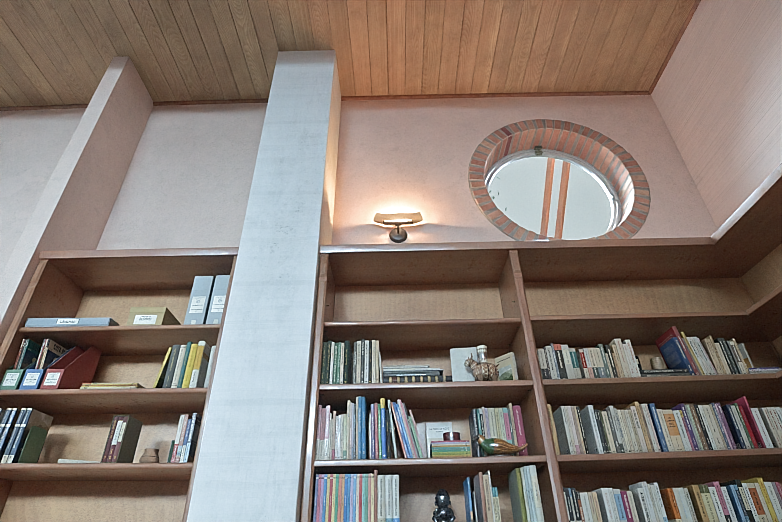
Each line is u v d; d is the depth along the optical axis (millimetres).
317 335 2321
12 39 3403
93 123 3134
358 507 1930
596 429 2091
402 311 2819
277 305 2357
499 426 2202
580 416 2124
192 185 3412
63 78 3697
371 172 3454
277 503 1867
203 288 2597
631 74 3755
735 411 2123
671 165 3450
